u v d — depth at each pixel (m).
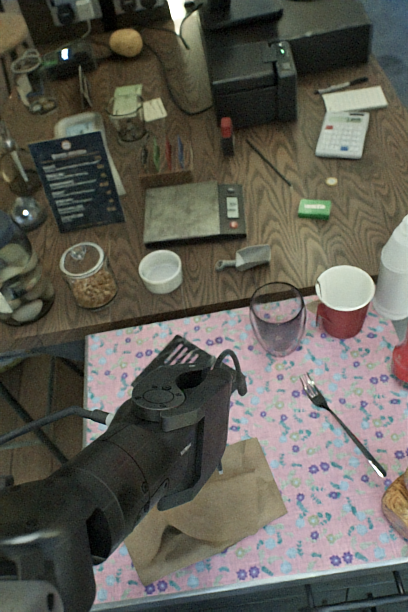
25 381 2.119
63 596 0.333
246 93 1.362
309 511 0.813
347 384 0.924
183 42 1.655
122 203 1.330
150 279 1.166
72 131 1.526
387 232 1.163
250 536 0.804
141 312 1.127
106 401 0.969
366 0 3.444
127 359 1.014
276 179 1.306
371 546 0.774
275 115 1.410
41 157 1.186
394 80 2.920
